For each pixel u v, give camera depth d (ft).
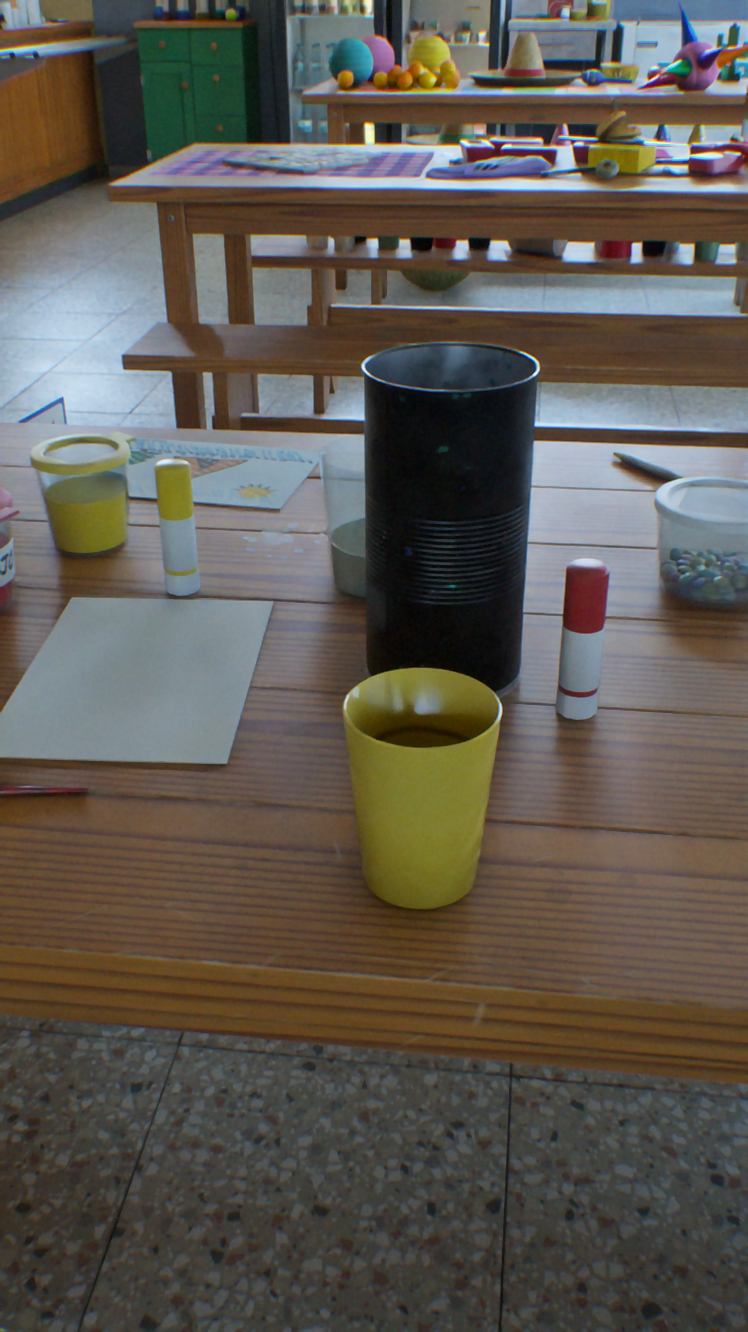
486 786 1.899
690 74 15.211
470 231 8.874
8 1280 4.069
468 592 2.380
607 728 2.439
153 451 3.867
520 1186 4.369
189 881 2.037
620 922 1.941
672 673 2.628
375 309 11.921
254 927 1.938
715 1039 1.813
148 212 22.452
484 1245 4.167
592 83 16.130
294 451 3.856
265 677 2.627
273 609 2.908
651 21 23.645
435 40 16.753
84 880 2.042
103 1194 4.354
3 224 21.483
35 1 22.553
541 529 3.313
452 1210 4.286
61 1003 2.235
